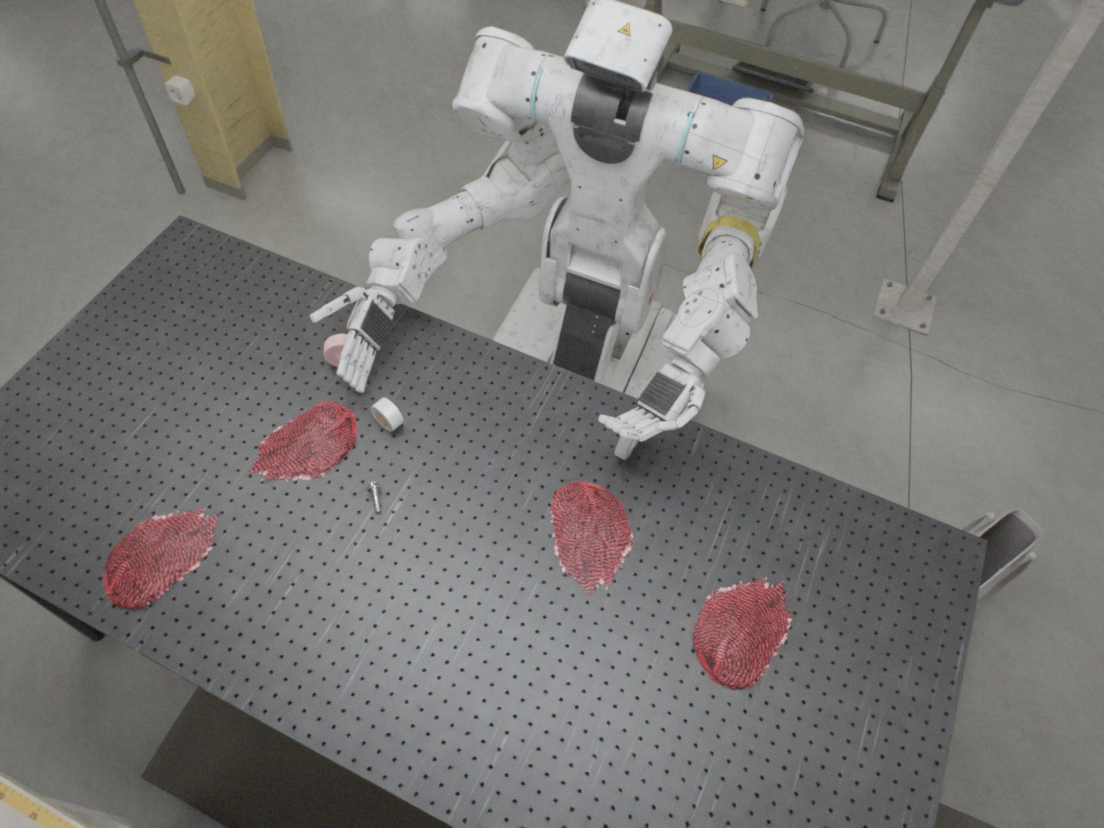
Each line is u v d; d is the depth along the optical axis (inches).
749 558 50.44
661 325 77.25
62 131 113.59
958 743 72.05
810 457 88.08
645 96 45.50
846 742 44.56
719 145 45.68
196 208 105.85
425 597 48.34
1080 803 69.51
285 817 66.80
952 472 87.65
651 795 42.76
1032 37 135.78
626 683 45.96
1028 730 72.84
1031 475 87.79
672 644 47.29
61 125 114.30
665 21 41.82
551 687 45.70
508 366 57.93
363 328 54.35
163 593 47.83
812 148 116.91
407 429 54.75
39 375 56.13
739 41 105.90
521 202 60.08
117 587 47.37
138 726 70.48
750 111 45.85
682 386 48.34
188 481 52.01
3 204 105.23
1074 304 102.00
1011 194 113.14
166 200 106.51
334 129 115.50
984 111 123.58
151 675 72.93
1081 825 68.53
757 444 88.76
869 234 107.52
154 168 109.86
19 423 53.94
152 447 53.29
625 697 45.53
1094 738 72.60
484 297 99.01
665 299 99.86
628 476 53.35
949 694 46.18
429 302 98.28
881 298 100.85
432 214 58.44
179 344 58.02
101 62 122.73
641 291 58.67
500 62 48.79
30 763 68.44
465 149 114.01
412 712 44.68
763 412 91.12
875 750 44.36
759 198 46.84
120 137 113.21
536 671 46.16
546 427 55.22
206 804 67.09
